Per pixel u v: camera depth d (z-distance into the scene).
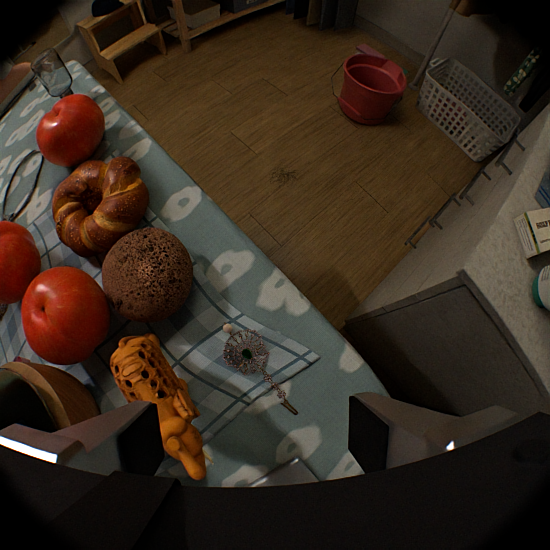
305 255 1.194
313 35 1.536
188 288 0.243
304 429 0.241
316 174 1.278
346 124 1.351
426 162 1.319
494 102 1.279
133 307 0.220
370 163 1.302
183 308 0.261
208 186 1.253
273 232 1.212
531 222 0.323
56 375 0.189
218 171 1.271
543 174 0.388
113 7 1.018
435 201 1.271
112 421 0.073
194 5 1.314
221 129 1.325
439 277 0.456
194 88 1.393
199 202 0.285
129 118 0.312
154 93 1.387
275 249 1.197
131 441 0.071
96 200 0.264
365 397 0.098
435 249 0.680
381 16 1.391
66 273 0.201
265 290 0.267
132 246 0.227
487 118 1.401
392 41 1.504
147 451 0.081
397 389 1.083
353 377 0.252
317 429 0.241
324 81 1.421
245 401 0.244
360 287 1.171
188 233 0.277
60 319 0.184
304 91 1.397
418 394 0.934
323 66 1.454
